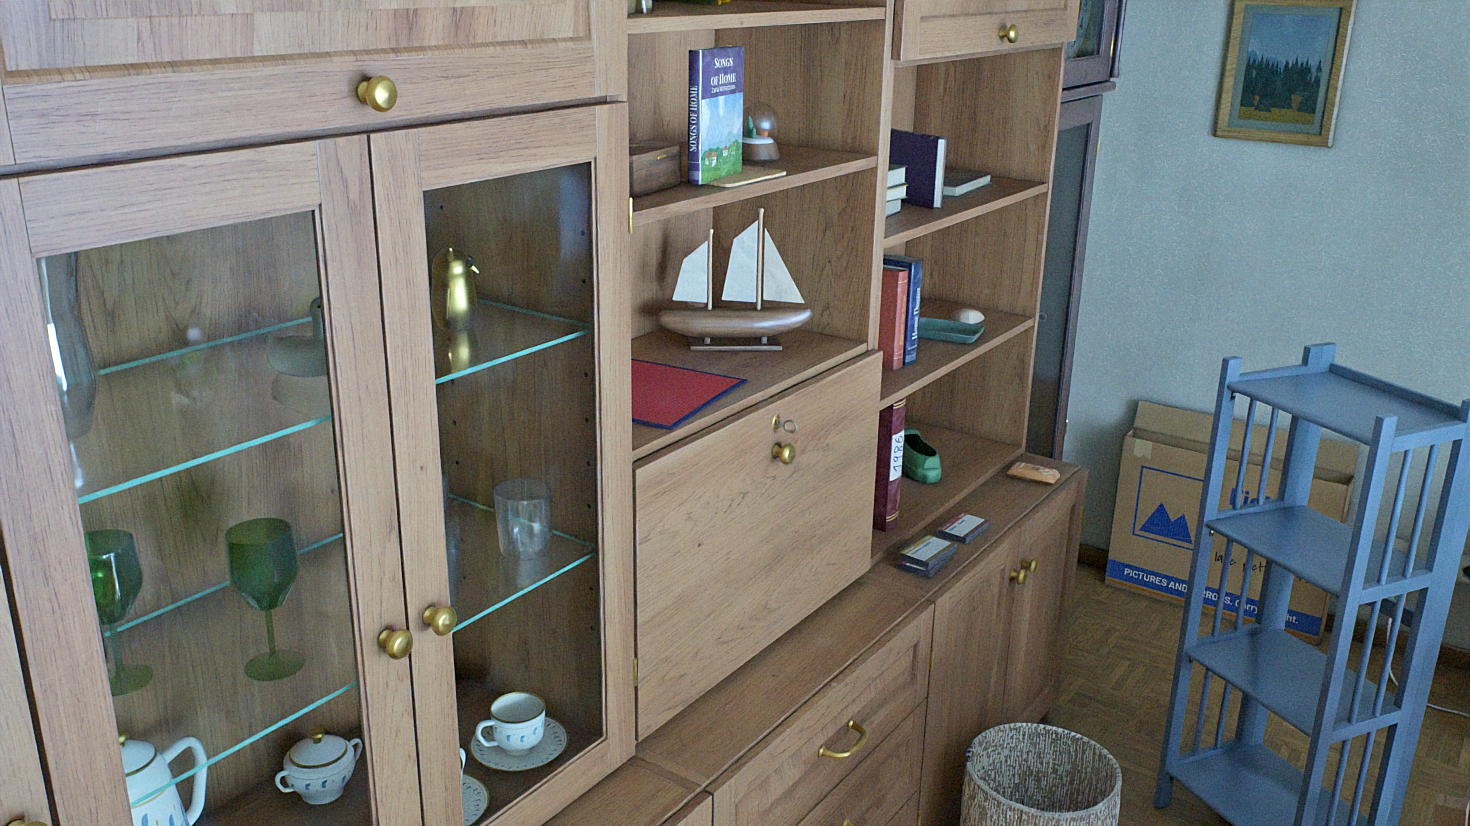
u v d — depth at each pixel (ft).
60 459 3.419
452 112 4.304
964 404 10.084
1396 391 8.199
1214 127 11.363
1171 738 9.208
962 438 10.042
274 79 3.716
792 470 6.771
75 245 3.332
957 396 10.101
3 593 3.366
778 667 6.881
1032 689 9.678
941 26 7.138
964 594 8.029
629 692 5.934
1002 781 8.697
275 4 3.671
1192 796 9.569
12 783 3.499
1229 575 12.005
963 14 7.379
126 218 3.431
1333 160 10.877
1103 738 10.260
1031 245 9.398
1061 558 9.591
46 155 3.222
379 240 4.160
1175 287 11.950
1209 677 9.184
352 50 3.947
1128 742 10.214
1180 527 12.158
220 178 3.638
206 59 3.551
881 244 7.228
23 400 3.303
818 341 7.356
